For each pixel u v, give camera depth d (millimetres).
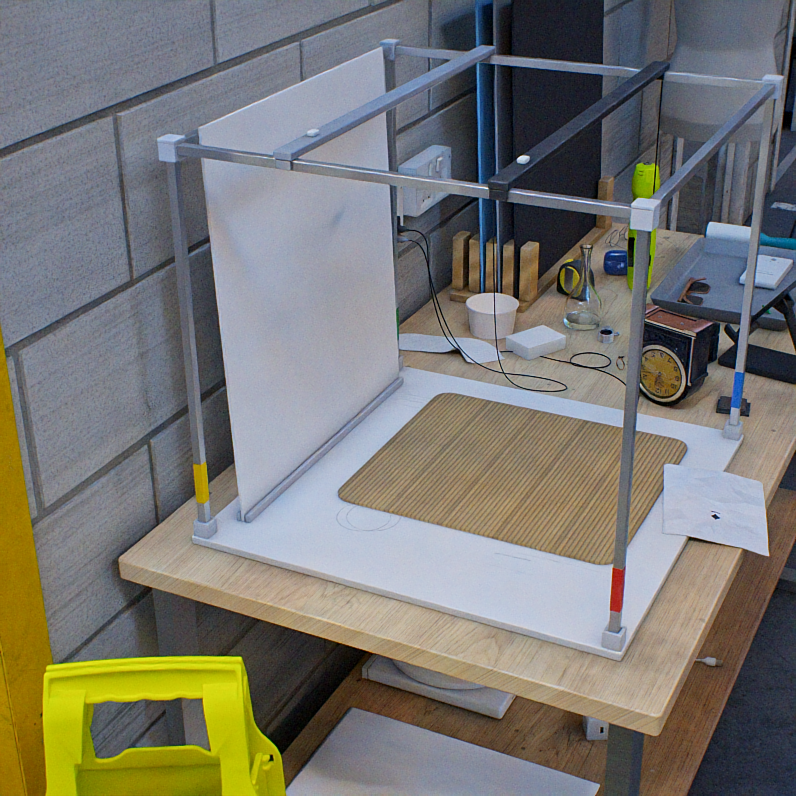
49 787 1322
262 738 1421
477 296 2467
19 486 1612
